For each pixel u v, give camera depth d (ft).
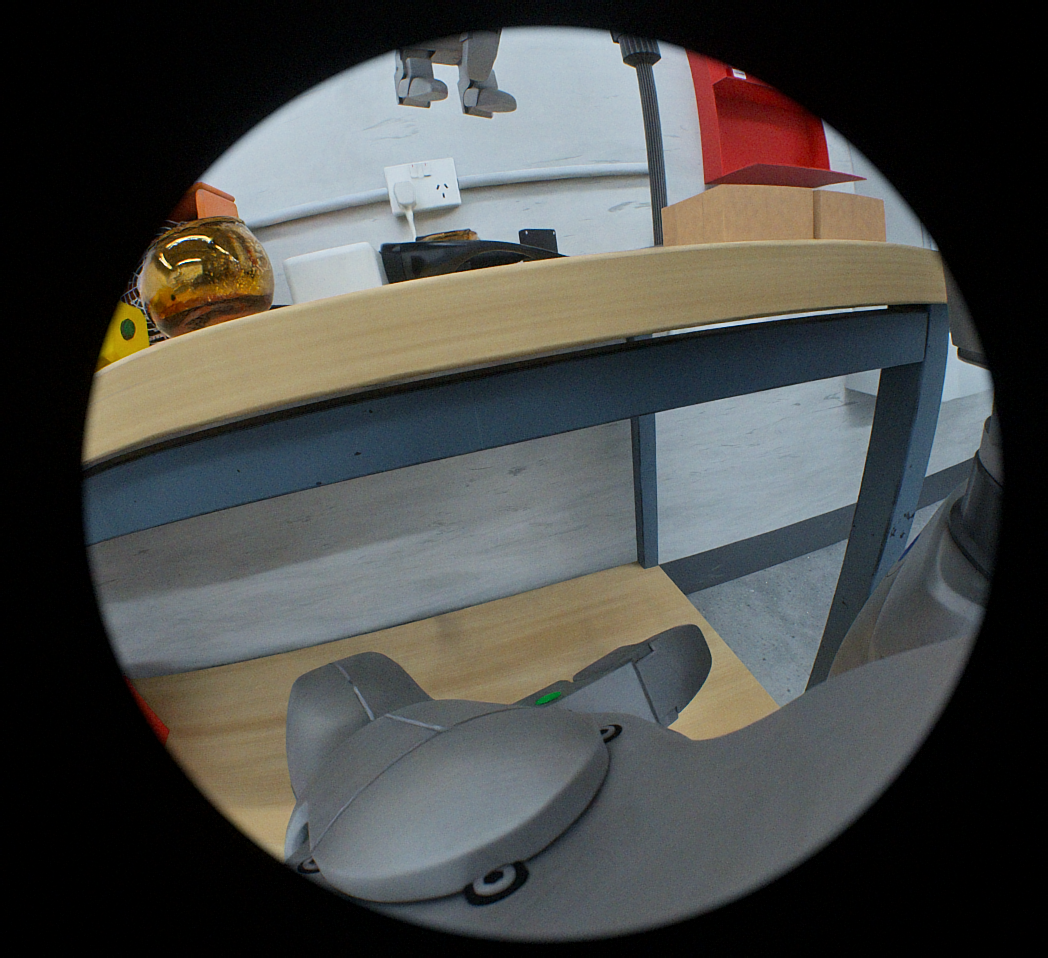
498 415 0.685
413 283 0.465
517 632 2.817
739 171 2.111
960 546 0.418
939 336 0.861
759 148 2.368
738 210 0.684
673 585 3.016
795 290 0.581
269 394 0.471
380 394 0.631
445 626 2.969
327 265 0.772
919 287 0.635
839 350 0.800
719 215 0.691
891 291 0.624
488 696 2.369
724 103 2.200
